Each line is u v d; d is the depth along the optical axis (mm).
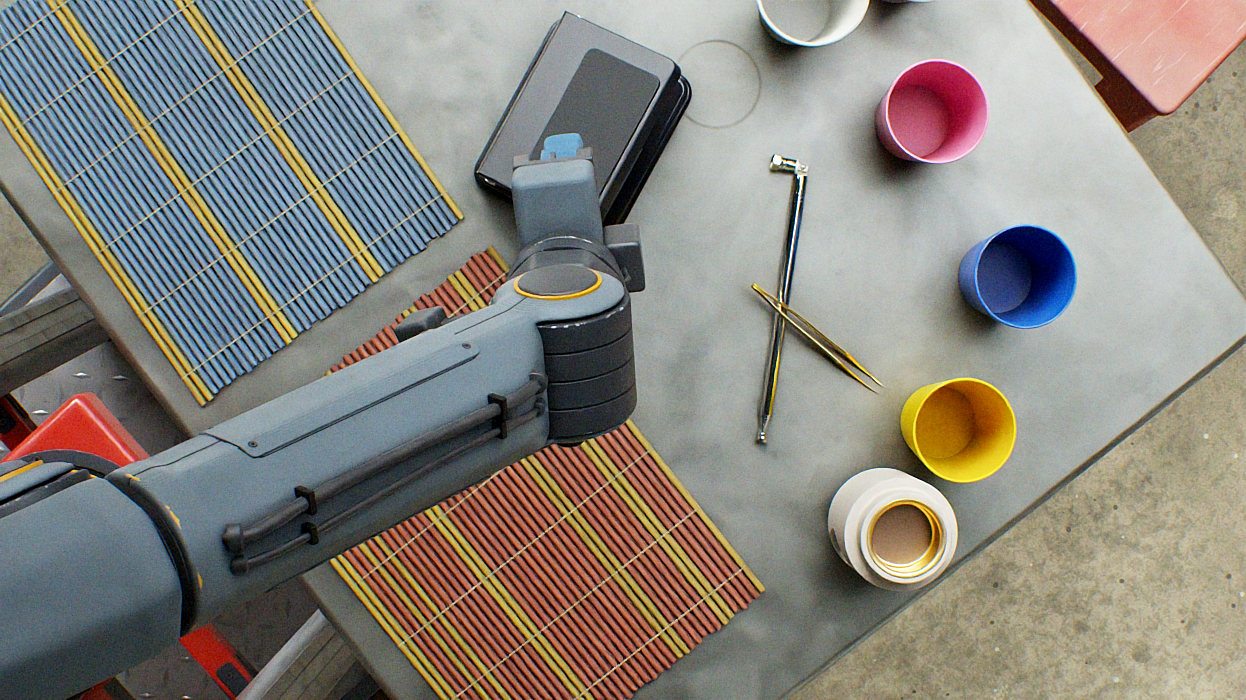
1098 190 1614
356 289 1592
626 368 1147
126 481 961
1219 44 1903
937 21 1605
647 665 1605
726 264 1603
